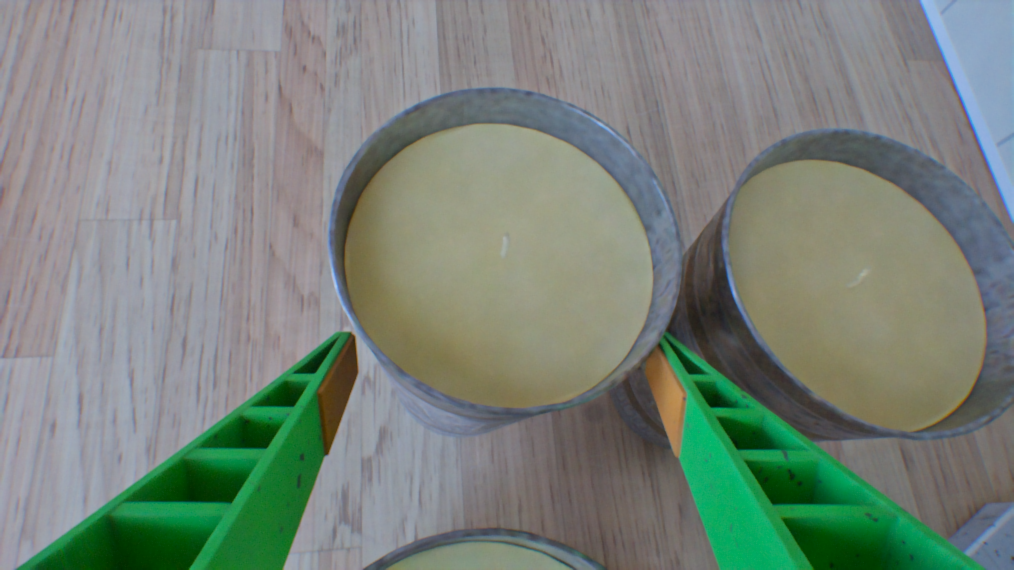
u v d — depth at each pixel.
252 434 0.125
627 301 0.168
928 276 0.184
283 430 0.117
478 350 0.157
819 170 0.193
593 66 0.363
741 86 0.373
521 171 0.178
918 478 0.297
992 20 0.376
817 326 0.173
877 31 0.406
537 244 0.170
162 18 0.334
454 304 0.160
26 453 0.249
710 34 0.385
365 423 0.271
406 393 0.181
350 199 0.161
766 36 0.391
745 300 0.173
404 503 0.262
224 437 0.119
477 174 0.176
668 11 0.387
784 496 0.112
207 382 0.269
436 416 0.195
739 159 0.352
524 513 0.267
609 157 0.177
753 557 0.098
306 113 0.324
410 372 0.152
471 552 0.139
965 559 0.085
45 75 0.312
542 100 0.172
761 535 0.095
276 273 0.291
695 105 0.362
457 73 0.347
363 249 0.163
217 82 0.324
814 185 0.191
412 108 0.164
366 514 0.258
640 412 0.261
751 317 0.171
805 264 0.180
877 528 0.095
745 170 0.172
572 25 0.372
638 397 0.254
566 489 0.273
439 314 0.159
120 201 0.293
